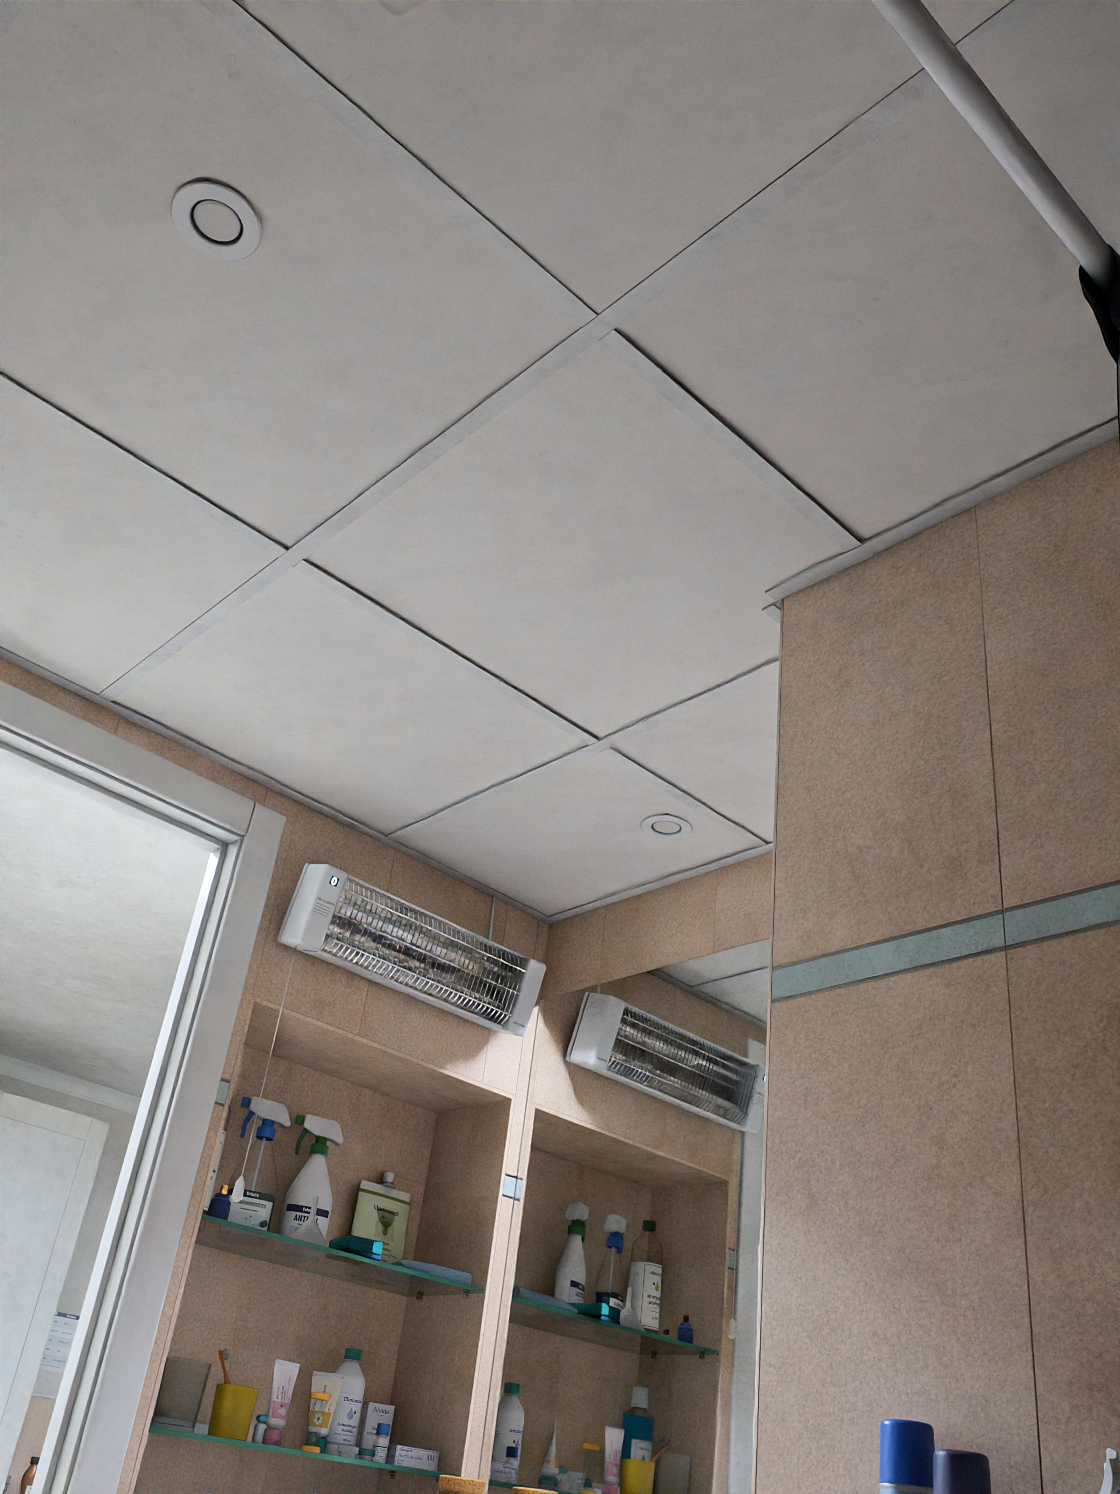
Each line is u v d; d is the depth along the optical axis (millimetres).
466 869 2625
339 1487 2331
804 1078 1385
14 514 1803
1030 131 1168
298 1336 2368
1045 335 1355
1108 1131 1119
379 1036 2405
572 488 1636
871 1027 1350
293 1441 2299
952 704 1461
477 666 1990
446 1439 2299
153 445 1655
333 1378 2232
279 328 1465
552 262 1343
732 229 1281
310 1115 2454
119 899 3685
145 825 3248
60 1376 5068
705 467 1578
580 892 2657
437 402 1534
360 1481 2362
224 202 1322
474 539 1743
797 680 1672
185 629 1992
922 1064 1285
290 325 1459
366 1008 2404
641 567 1753
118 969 4198
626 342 1418
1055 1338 1076
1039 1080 1187
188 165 1297
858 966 1398
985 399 1437
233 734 2268
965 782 1399
